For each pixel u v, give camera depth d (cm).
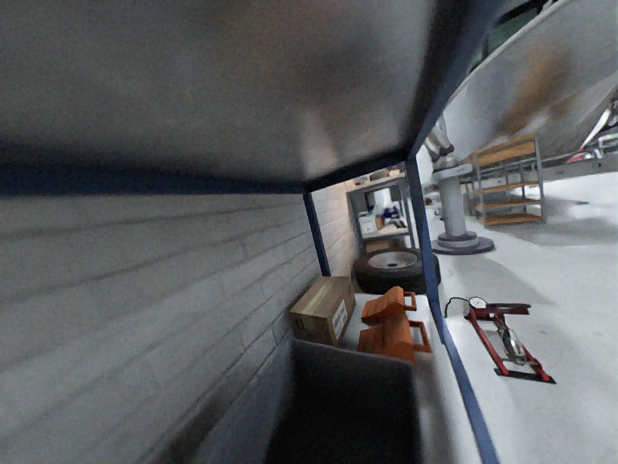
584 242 106.4
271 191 58.9
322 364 37.9
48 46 9.3
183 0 9.3
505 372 49.5
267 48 13.5
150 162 26.2
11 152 16.0
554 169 177.6
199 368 35.9
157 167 28.3
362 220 188.3
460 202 147.4
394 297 59.8
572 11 114.9
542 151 201.4
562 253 102.3
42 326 20.5
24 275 20.0
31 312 19.9
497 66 172.0
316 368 39.2
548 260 99.8
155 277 32.2
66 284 22.9
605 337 49.8
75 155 19.6
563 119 166.1
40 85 11.2
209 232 43.4
